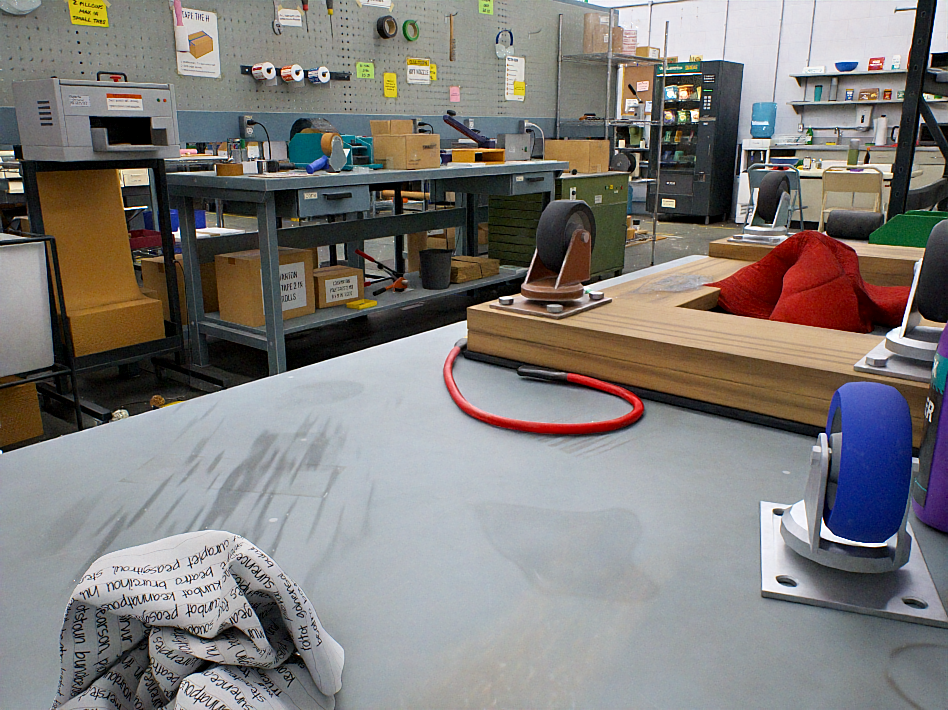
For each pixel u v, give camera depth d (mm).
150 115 2875
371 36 4296
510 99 5341
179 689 259
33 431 2867
